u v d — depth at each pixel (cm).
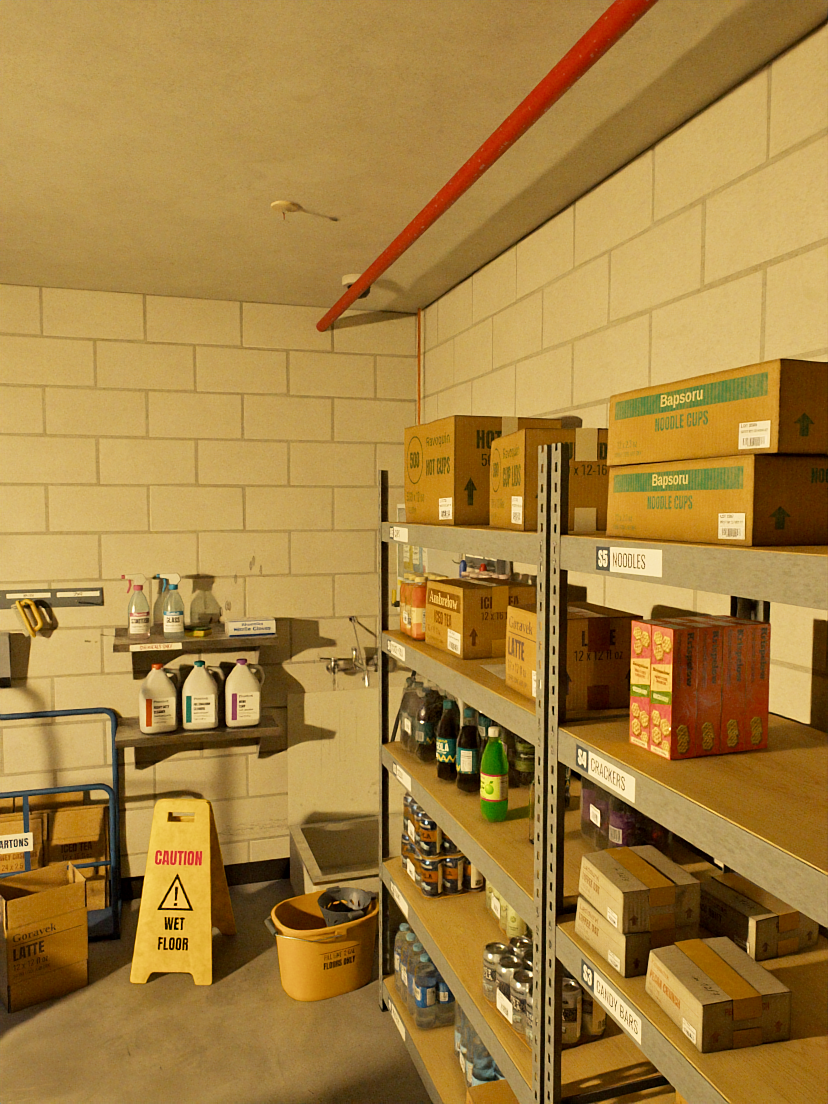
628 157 211.9
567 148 206.5
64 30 155.2
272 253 292.8
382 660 277.7
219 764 370.0
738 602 169.9
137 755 359.2
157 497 354.7
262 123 193.0
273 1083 247.0
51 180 226.9
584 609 181.1
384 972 285.1
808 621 158.6
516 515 183.6
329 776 385.0
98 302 342.8
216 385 359.0
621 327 218.9
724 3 146.8
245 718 352.7
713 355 183.6
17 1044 264.9
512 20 152.0
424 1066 238.6
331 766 385.0
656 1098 167.8
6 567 338.9
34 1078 249.2
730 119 176.6
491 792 207.2
